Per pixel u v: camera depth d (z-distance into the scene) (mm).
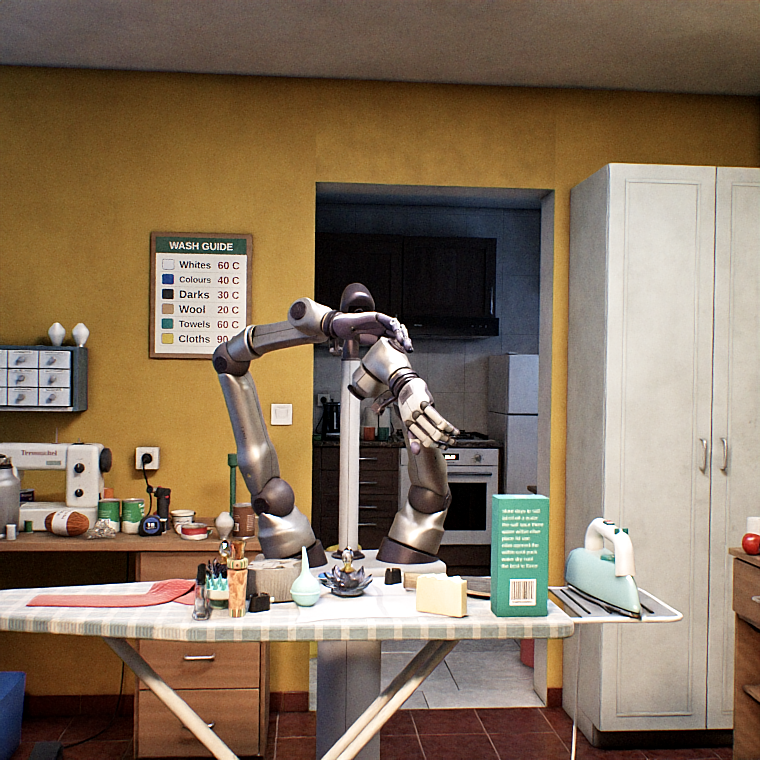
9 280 3424
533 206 6077
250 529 3015
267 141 3499
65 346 3288
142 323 3467
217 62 3355
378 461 5535
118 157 3452
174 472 3484
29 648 3447
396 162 3542
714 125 3648
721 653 3187
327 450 5500
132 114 3454
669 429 3161
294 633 1538
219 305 3478
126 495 3470
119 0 2808
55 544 2892
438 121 3553
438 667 4085
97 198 3447
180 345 3467
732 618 3189
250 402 2284
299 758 3094
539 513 1612
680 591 3172
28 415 3436
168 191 3469
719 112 3649
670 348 3158
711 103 3645
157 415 3476
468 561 5582
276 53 3252
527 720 3466
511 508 1606
